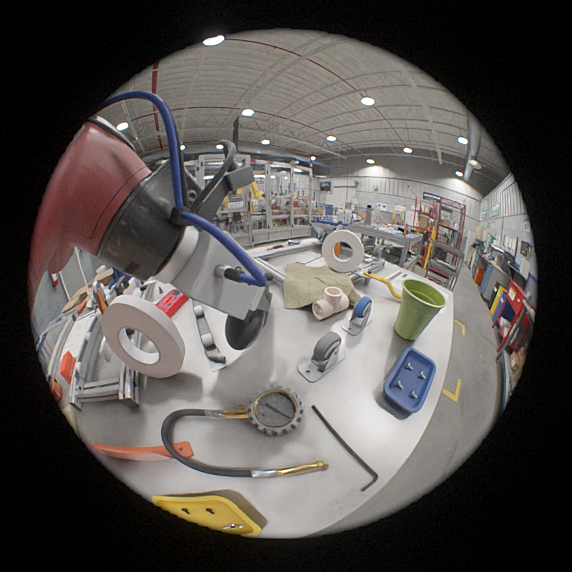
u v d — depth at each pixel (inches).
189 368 8.84
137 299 5.94
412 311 9.26
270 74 60.43
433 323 11.46
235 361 9.86
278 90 97.74
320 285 16.39
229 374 8.88
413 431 3.84
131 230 2.54
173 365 7.38
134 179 2.11
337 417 6.20
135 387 5.80
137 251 2.93
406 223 45.34
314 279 17.50
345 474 2.97
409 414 4.99
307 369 9.24
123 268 3.00
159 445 3.31
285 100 124.55
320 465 3.51
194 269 4.26
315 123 194.18
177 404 6.24
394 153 218.90
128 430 2.97
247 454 4.39
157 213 3.06
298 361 9.96
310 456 4.32
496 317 30.17
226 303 5.12
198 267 4.21
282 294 17.59
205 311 14.72
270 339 11.82
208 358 9.57
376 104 87.99
